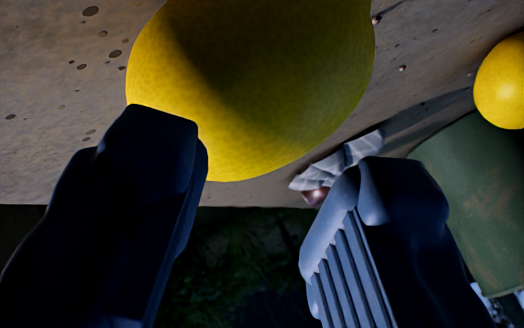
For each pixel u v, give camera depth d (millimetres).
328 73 136
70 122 204
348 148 435
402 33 275
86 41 162
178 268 3847
